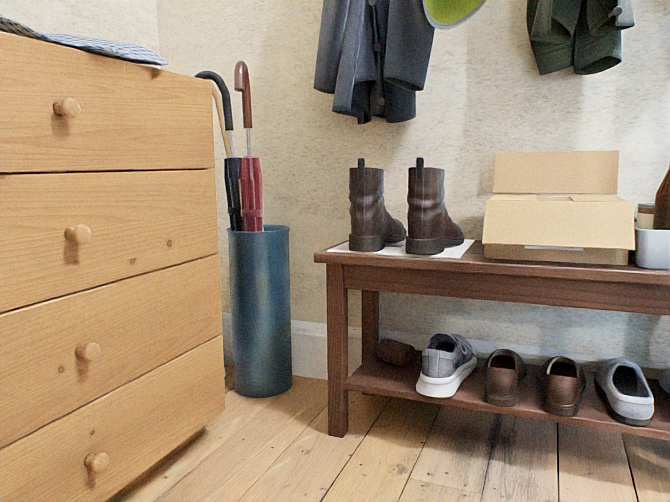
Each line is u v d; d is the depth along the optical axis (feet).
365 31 4.296
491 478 3.719
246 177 4.652
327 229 5.213
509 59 4.403
